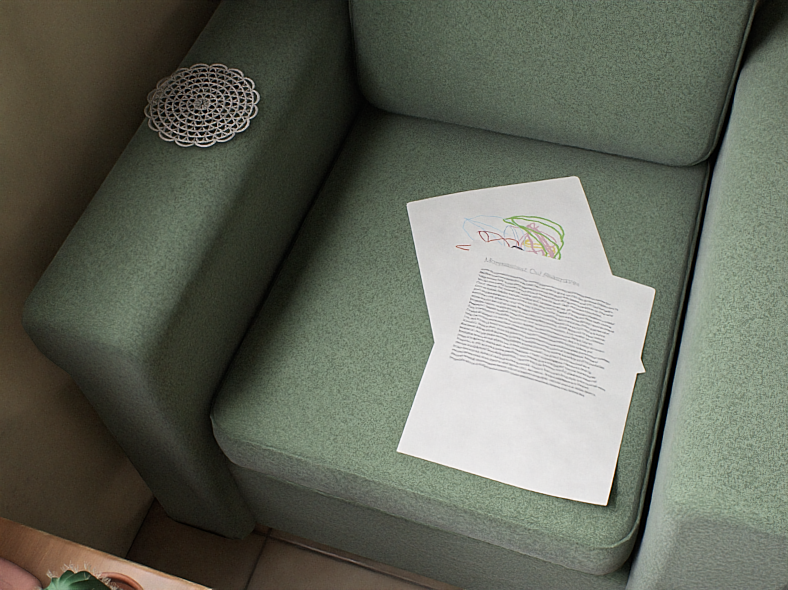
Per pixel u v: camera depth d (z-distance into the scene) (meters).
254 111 1.020
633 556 0.993
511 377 0.982
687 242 1.091
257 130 1.013
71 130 1.010
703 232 1.089
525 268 1.063
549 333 1.012
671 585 0.867
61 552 0.882
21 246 0.972
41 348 0.923
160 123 1.001
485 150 1.185
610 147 1.147
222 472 1.110
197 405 1.000
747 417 0.761
